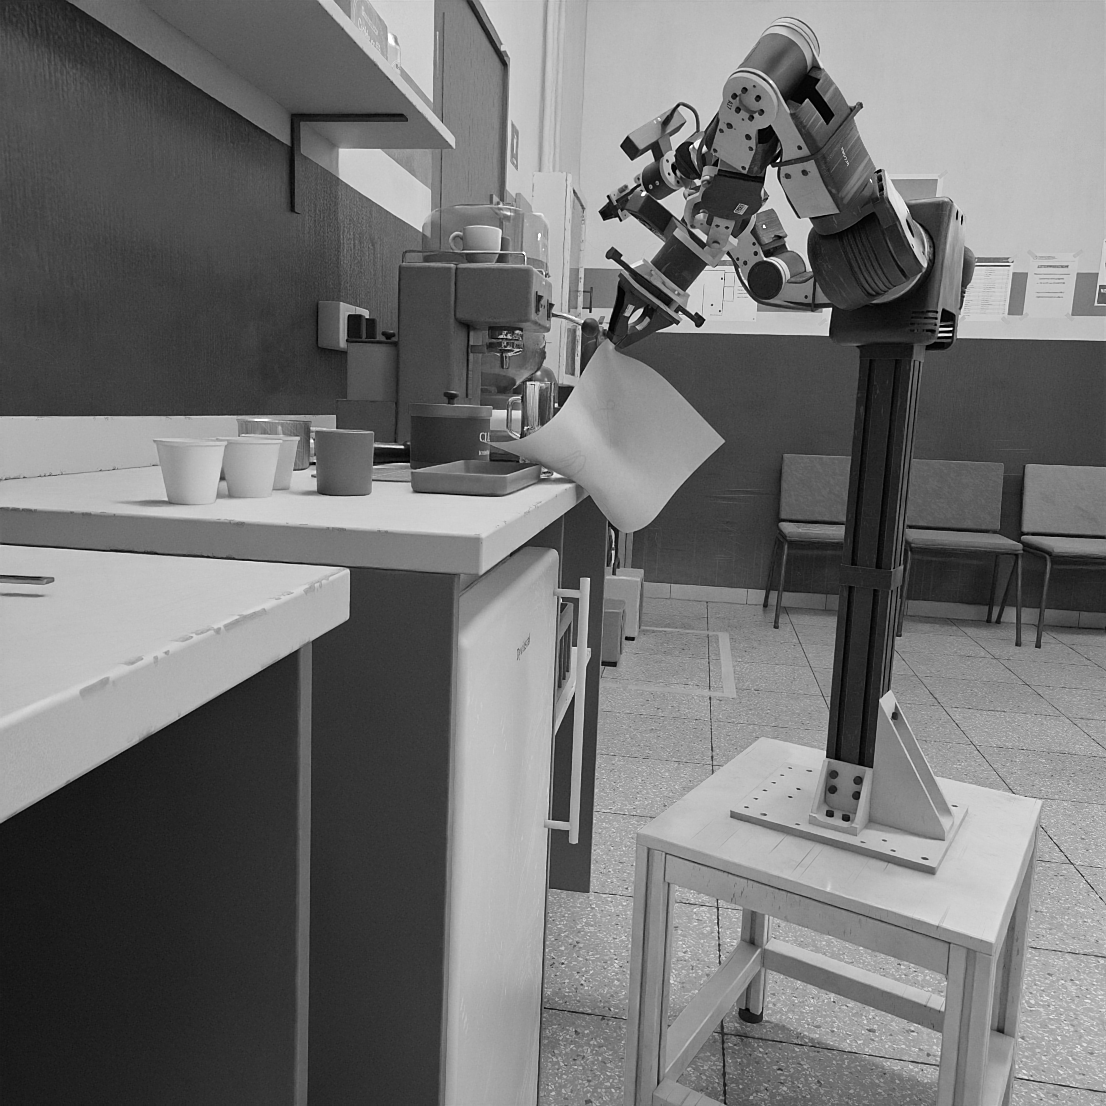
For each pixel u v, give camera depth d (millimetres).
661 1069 1249
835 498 4796
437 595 693
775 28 916
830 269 1021
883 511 1196
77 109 1058
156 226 1215
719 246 1127
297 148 1587
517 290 1455
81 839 561
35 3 989
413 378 1499
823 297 1372
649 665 3779
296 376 1650
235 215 1411
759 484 4987
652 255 4912
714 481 5022
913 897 1068
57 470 1002
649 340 4974
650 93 4806
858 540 1216
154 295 1218
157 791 549
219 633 387
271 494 901
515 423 1933
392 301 2127
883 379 1170
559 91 3942
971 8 4535
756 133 950
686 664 3817
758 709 3274
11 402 981
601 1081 1448
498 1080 1001
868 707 1231
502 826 932
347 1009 752
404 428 1513
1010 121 4573
